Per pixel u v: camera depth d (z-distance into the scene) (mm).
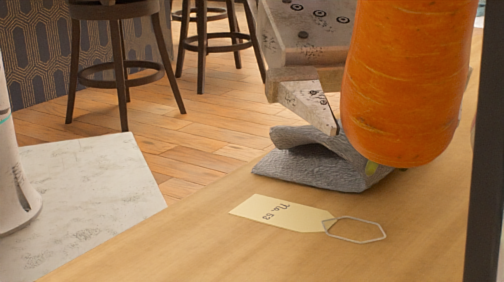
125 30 3739
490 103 113
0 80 731
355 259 398
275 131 501
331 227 437
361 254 403
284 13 406
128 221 760
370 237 422
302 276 383
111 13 2722
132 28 3780
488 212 120
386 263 392
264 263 398
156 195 823
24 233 743
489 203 119
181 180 2395
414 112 308
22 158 958
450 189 483
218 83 3584
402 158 330
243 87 3493
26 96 3289
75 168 915
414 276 378
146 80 2873
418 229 429
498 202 118
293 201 475
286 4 415
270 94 370
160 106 3238
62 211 791
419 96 302
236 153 2620
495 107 113
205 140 2771
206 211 465
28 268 672
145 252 415
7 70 3177
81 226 753
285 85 363
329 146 474
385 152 329
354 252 406
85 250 702
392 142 322
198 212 464
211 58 4127
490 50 111
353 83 316
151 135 2854
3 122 738
